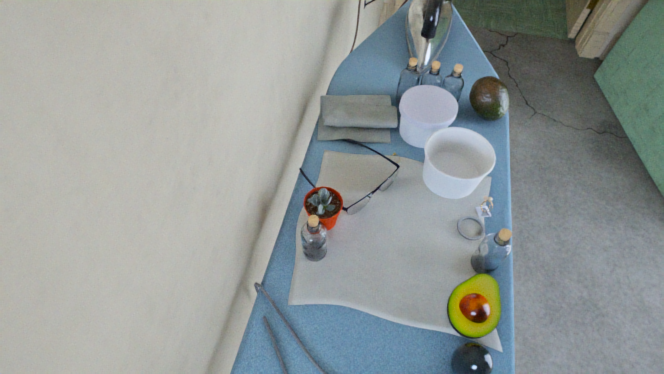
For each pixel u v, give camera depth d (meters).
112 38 0.256
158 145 0.333
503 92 0.743
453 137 0.717
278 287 0.611
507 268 0.629
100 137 0.264
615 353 1.391
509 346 0.563
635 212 1.713
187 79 0.358
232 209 0.531
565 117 2.031
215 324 0.553
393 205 0.694
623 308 1.479
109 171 0.279
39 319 0.240
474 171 0.720
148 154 0.321
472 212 0.685
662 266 1.574
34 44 0.203
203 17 0.364
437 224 0.672
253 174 0.588
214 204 0.469
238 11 0.435
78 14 0.226
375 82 0.873
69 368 0.275
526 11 2.565
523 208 1.726
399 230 0.666
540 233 1.657
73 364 0.278
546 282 1.538
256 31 0.496
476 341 0.566
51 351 0.255
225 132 0.461
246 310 0.694
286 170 0.783
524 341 1.415
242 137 0.517
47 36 0.209
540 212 1.714
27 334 0.234
